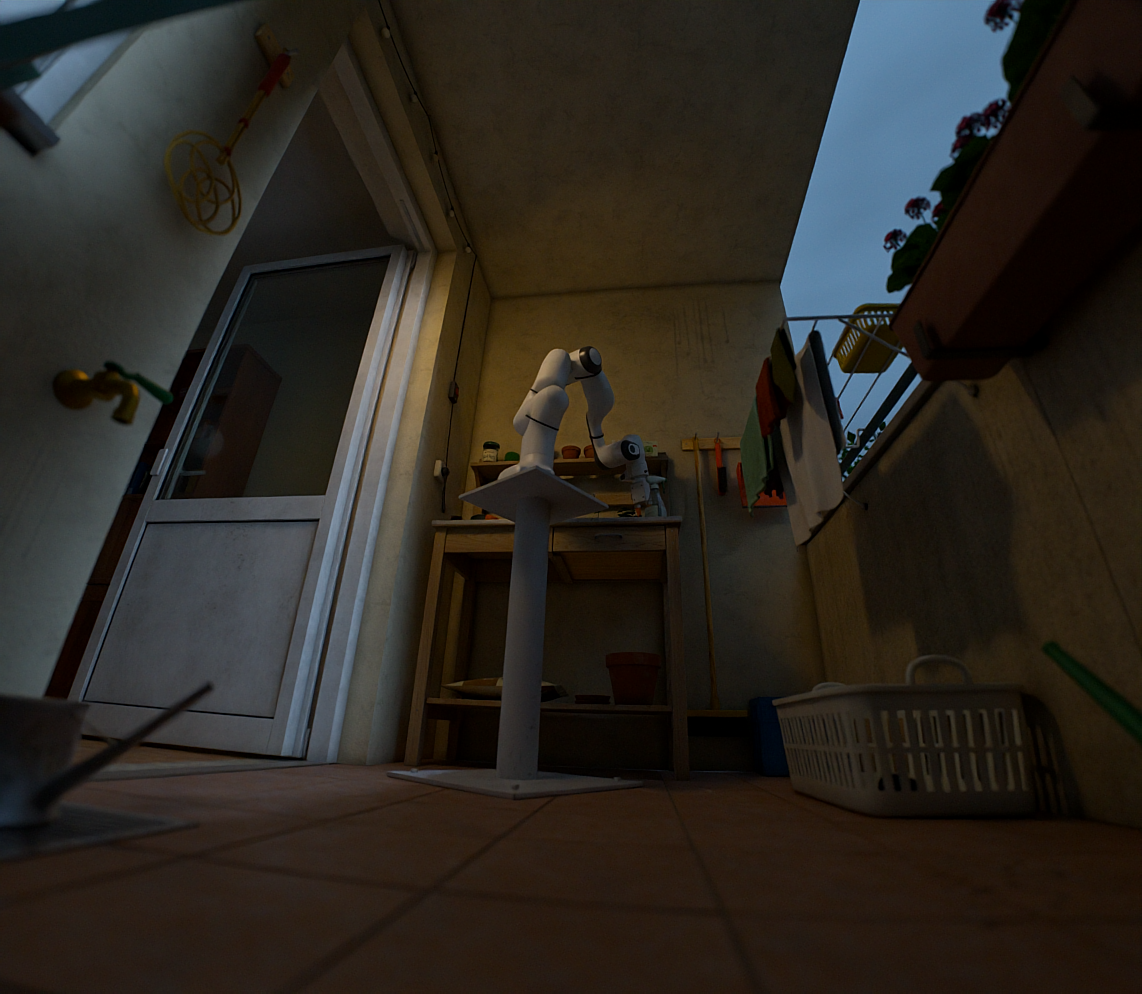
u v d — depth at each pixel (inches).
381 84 70.53
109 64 30.42
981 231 28.34
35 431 26.33
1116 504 27.98
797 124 82.26
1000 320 30.64
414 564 76.31
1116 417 27.81
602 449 83.31
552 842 24.85
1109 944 12.12
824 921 14.50
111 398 28.07
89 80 29.72
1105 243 25.09
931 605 48.19
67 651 78.90
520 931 13.50
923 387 47.29
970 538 42.04
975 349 33.06
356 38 65.15
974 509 41.43
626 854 22.84
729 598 84.80
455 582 92.41
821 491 45.55
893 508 55.69
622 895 16.92
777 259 107.82
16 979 8.82
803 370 48.17
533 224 102.80
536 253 109.39
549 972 11.16
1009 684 33.75
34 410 26.28
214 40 38.23
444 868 19.29
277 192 96.52
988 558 39.71
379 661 65.28
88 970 9.48
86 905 12.59
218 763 48.97
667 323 111.54
